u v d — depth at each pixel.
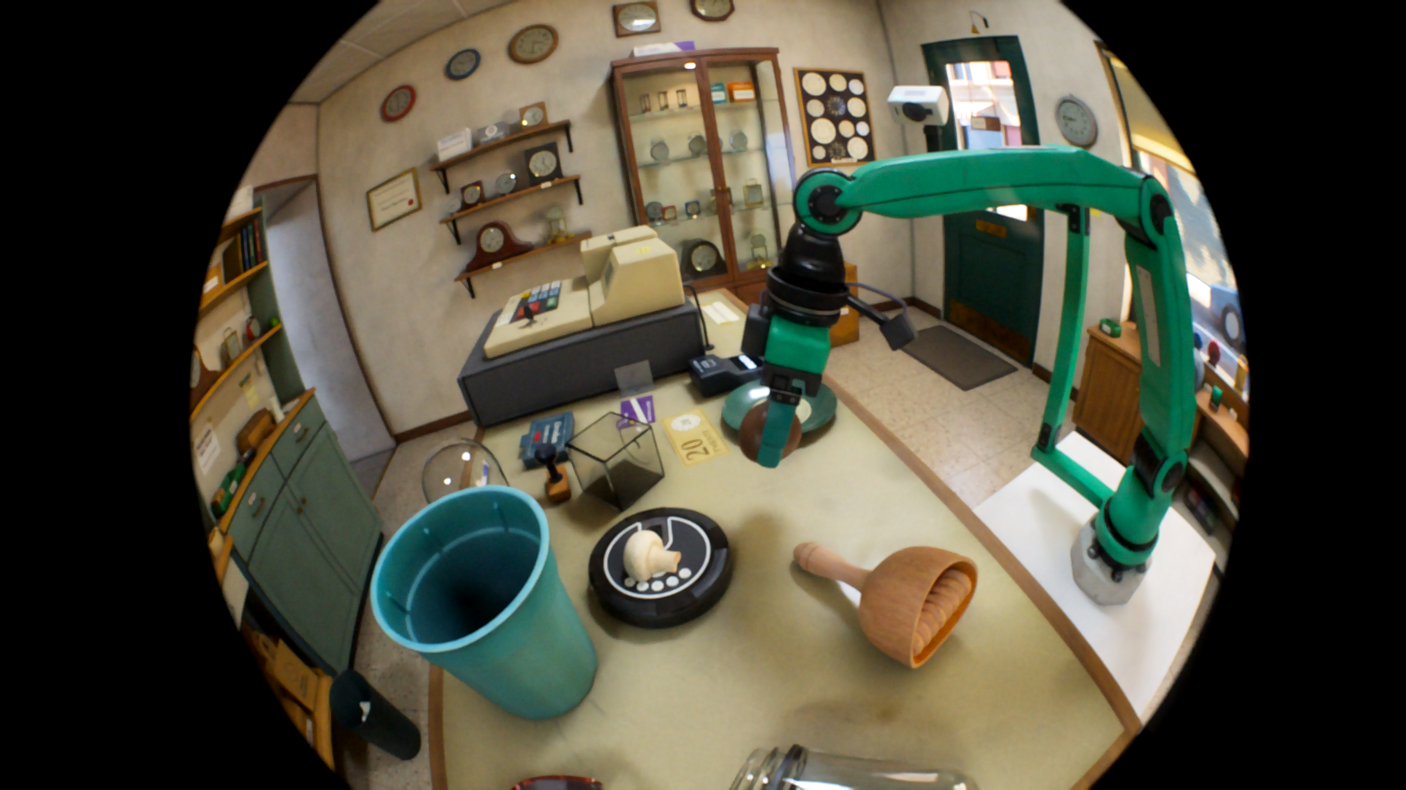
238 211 0.669
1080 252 0.434
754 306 0.393
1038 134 1.583
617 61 1.740
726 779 0.248
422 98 1.717
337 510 1.437
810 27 2.144
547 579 0.272
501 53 1.759
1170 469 0.317
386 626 0.210
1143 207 0.210
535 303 0.852
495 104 1.935
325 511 1.334
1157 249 0.230
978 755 0.212
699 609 0.383
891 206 0.288
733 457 0.590
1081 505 0.593
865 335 3.024
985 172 0.254
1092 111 1.099
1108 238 1.418
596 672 0.345
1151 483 0.347
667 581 0.396
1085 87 1.037
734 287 2.549
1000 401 2.130
